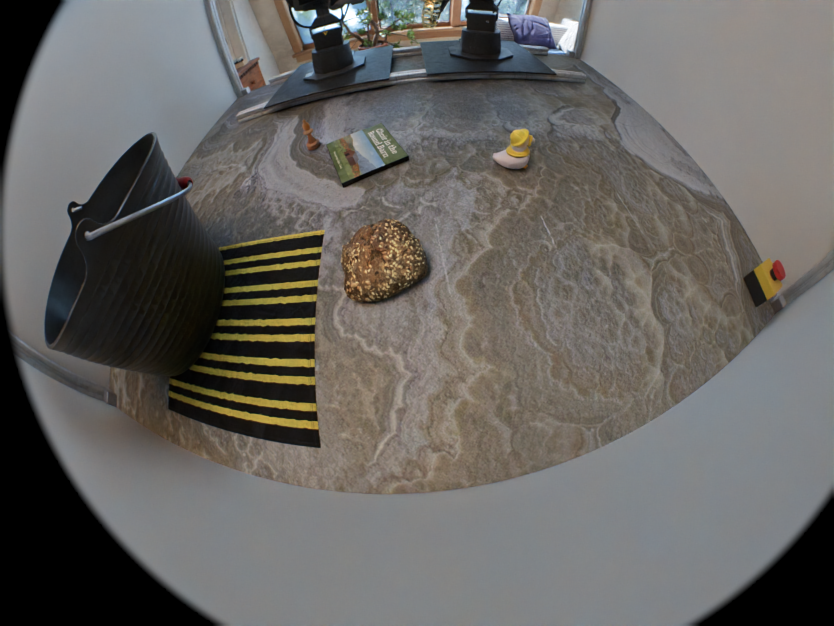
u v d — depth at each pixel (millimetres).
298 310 290
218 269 283
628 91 697
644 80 609
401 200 397
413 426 222
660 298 299
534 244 353
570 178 433
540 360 264
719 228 375
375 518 118
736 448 57
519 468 194
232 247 342
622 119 587
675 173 466
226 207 396
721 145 406
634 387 234
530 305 302
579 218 380
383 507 141
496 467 196
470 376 255
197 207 399
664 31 450
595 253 344
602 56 763
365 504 144
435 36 2520
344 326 284
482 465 198
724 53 298
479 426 223
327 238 356
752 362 158
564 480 148
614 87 732
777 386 74
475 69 637
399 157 442
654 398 222
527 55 749
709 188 447
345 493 167
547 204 396
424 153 464
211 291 252
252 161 476
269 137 530
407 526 107
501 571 50
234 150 513
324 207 390
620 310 293
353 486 176
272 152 489
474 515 120
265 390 226
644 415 211
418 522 114
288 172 445
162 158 175
